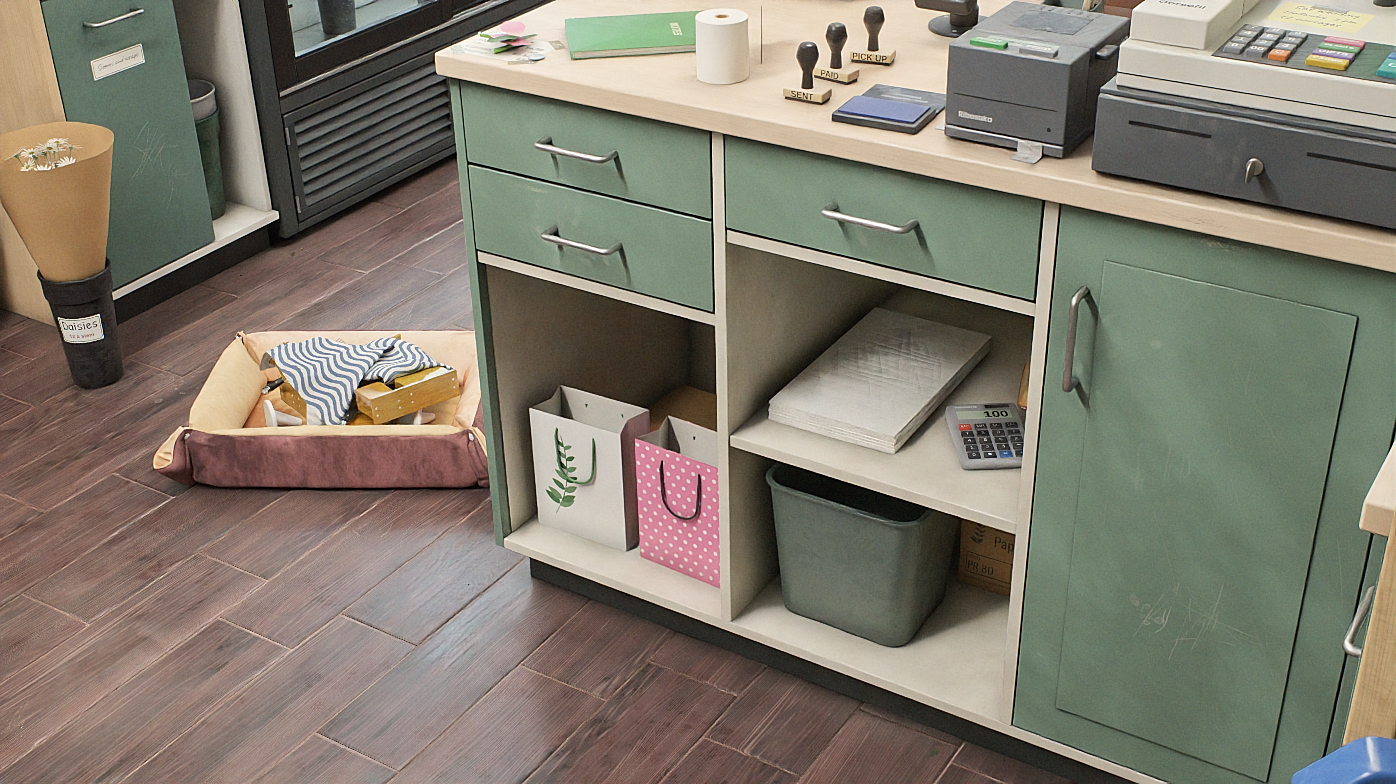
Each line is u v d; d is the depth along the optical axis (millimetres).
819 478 2565
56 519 2975
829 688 2524
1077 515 2075
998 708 2324
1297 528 1917
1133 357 1936
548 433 2639
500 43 2325
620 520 2644
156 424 3256
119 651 2644
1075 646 2166
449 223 4059
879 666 2408
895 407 2343
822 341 2530
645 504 2598
